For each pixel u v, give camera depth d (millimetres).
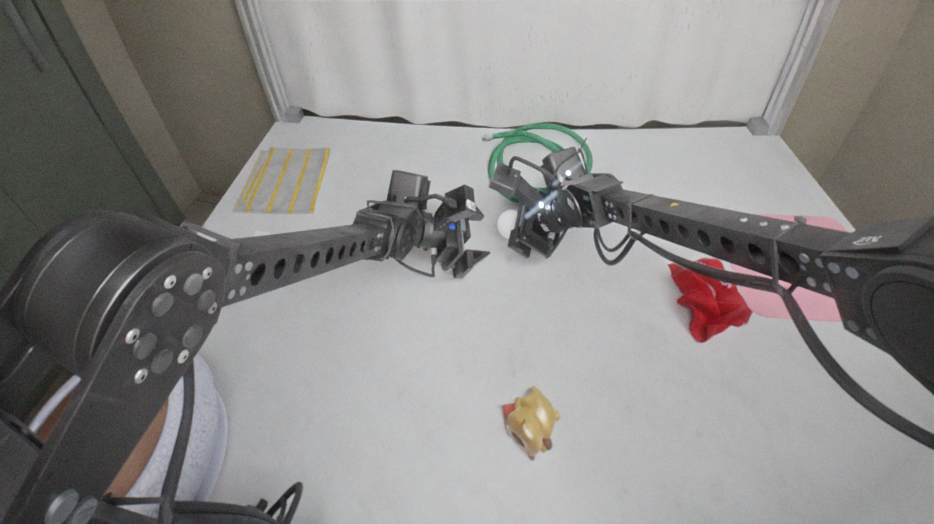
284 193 828
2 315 135
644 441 421
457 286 639
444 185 855
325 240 326
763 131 896
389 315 594
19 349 143
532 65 942
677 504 364
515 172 606
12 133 913
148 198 1357
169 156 1496
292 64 1038
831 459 377
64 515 101
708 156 865
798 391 444
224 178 1580
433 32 932
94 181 1145
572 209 490
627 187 812
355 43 967
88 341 124
